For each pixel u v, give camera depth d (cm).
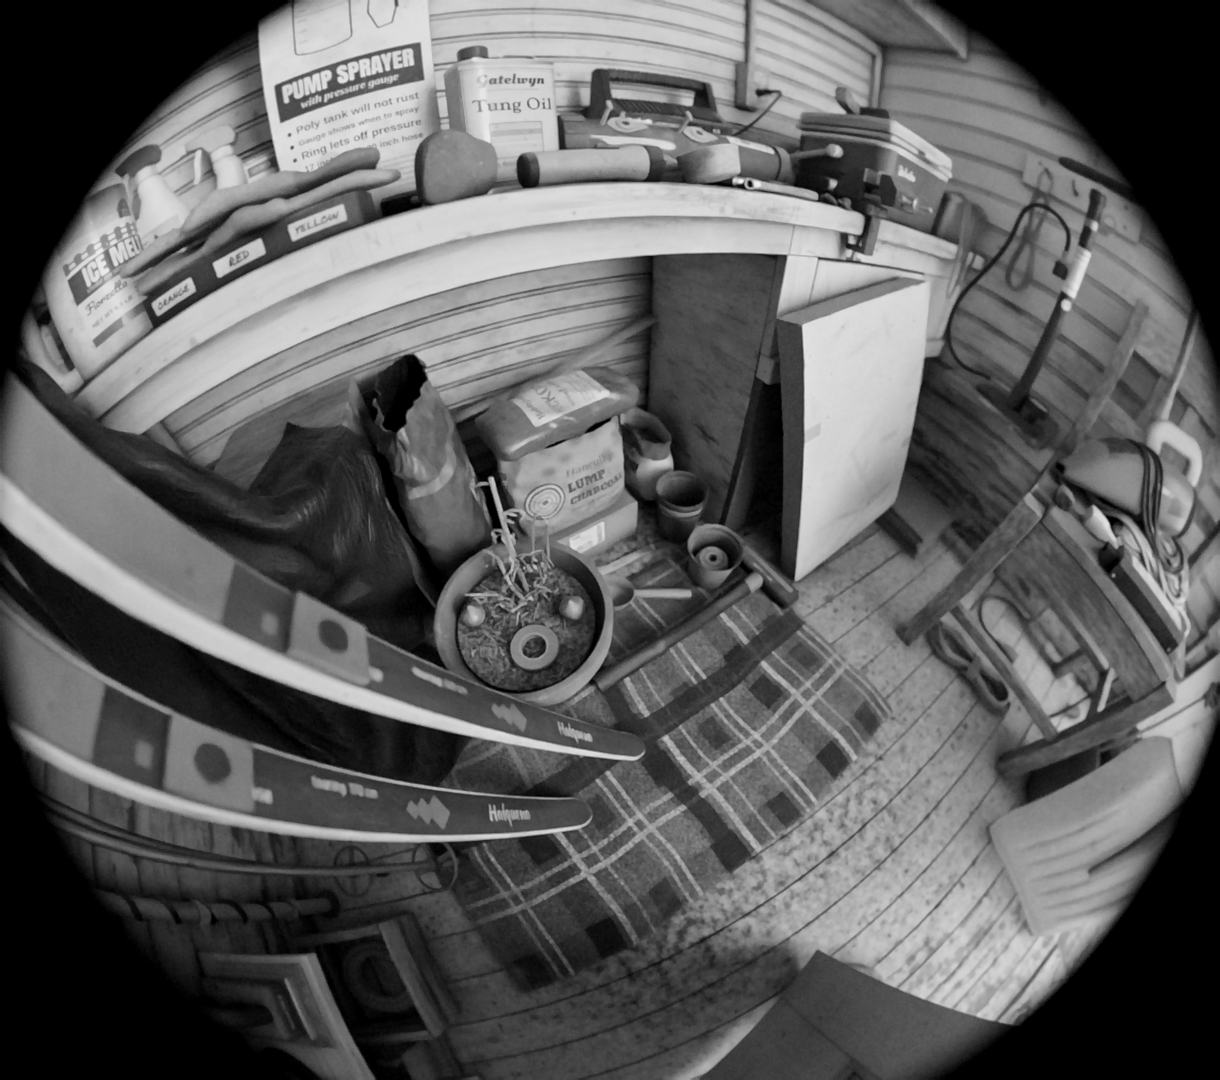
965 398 77.1
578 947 42.0
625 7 28.6
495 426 60.8
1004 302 55.3
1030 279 44.6
